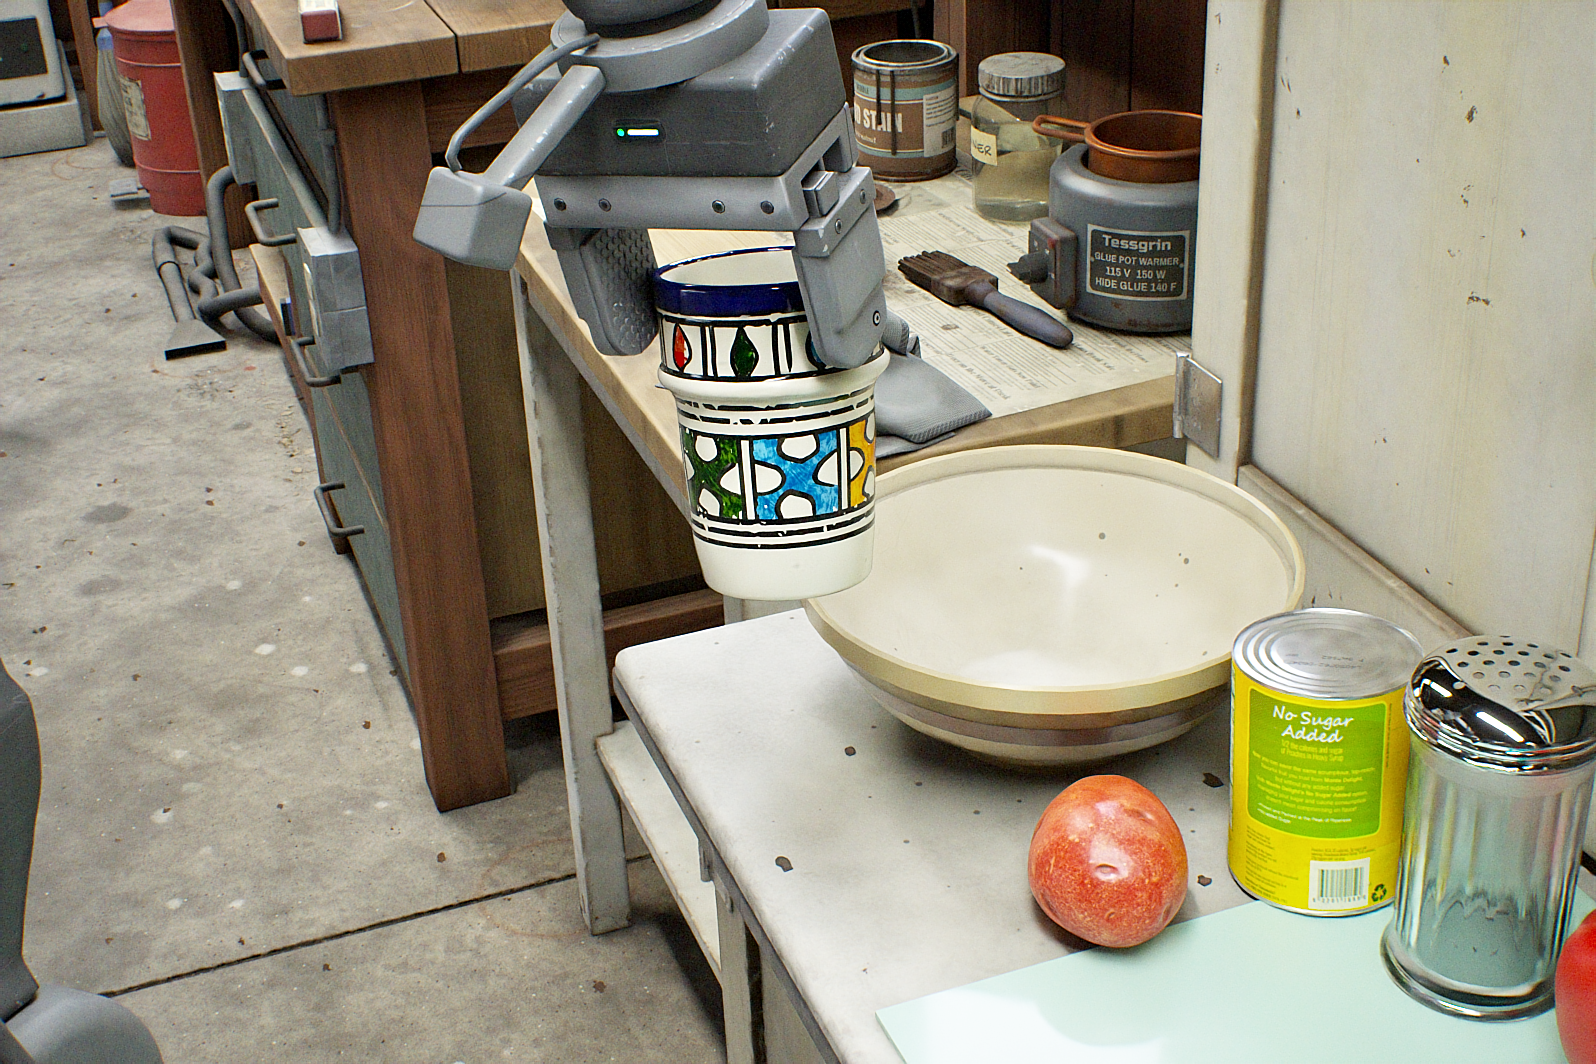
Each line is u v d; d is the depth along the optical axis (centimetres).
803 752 101.2
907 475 107.7
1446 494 95.4
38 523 311.4
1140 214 147.4
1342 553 103.2
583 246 74.0
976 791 97.8
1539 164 85.0
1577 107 82.2
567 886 231.2
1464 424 93.1
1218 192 107.3
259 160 262.4
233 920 228.5
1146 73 197.6
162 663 275.5
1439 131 90.6
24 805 48.6
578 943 222.7
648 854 235.9
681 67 66.7
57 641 281.5
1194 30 188.0
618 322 76.0
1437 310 93.3
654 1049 208.1
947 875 92.5
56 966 223.0
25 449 333.6
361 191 210.0
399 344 218.2
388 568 241.9
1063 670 105.4
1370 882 87.8
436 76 203.7
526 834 239.8
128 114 421.8
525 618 245.7
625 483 240.5
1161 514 107.1
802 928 89.8
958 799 97.4
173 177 421.5
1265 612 99.2
